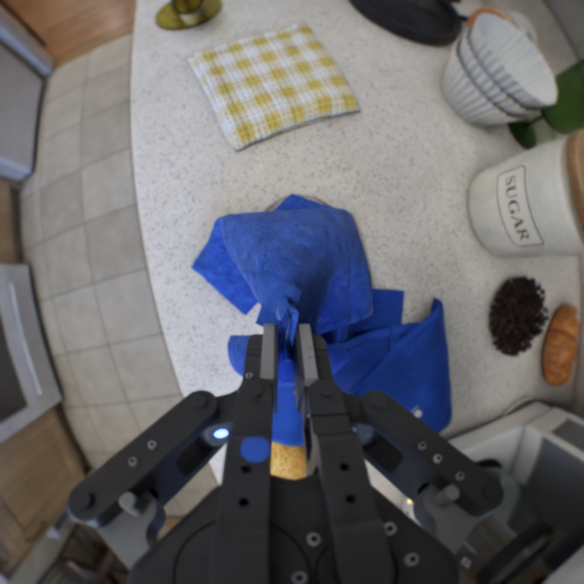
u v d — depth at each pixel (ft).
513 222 0.633
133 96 0.693
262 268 0.461
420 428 0.247
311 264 0.507
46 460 2.728
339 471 0.194
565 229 0.461
